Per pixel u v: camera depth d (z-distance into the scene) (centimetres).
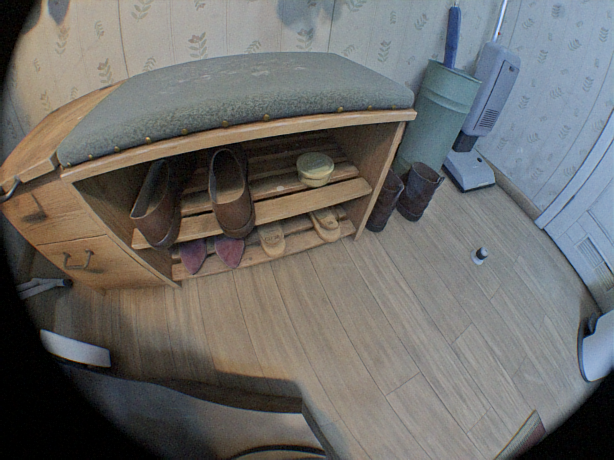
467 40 65.5
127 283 24.7
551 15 37.2
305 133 55.9
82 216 12.7
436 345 32.8
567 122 48.1
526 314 34.4
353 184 42.8
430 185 53.9
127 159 13.6
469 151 92.9
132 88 19.5
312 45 45.7
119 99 16.3
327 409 20.6
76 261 13.7
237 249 41.0
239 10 32.2
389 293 44.6
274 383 24.0
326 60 36.2
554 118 54.2
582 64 33.0
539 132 63.2
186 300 33.3
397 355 31.5
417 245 57.1
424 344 33.3
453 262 52.6
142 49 25.5
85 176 10.7
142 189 24.2
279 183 40.0
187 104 15.8
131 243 21.7
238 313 35.1
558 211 55.8
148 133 14.1
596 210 36.2
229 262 38.1
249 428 9.1
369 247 55.3
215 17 30.7
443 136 61.7
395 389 24.5
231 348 28.1
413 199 60.0
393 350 32.6
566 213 51.8
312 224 52.9
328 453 7.7
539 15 42.9
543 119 59.8
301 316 37.8
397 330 36.7
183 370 19.6
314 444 8.6
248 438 7.6
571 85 41.7
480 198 78.2
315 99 21.5
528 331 29.4
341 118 24.2
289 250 45.8
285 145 50.3
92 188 14.4
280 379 25.1
